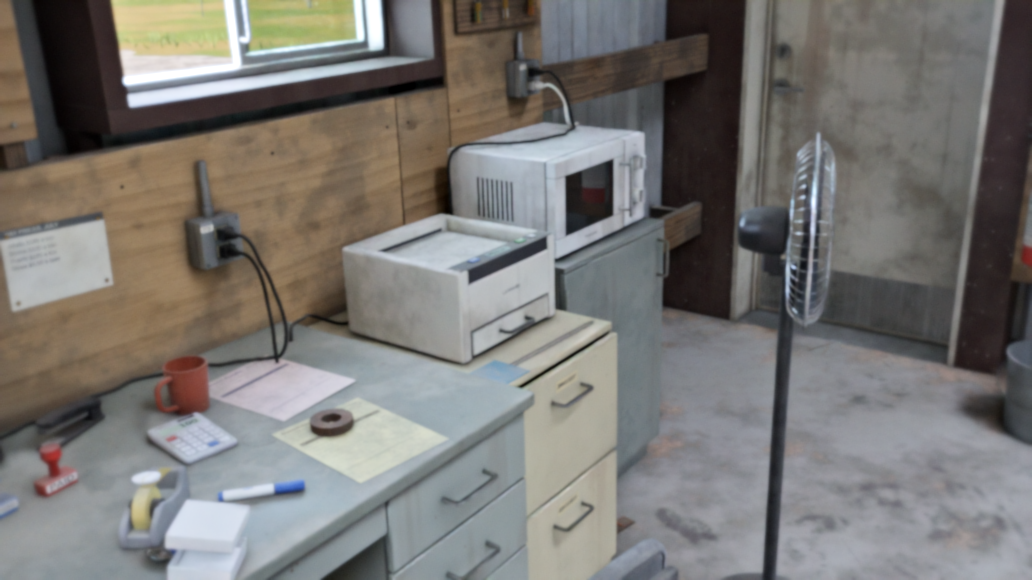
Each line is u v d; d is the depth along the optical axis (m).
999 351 3.630
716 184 4.114
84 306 1.915
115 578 1.385
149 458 1.709
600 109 3.749
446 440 1.738
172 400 1.852
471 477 1.825
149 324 2.041
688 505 2.880
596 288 2.634
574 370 2.226
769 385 3.636
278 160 2.240
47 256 1.835
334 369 2.047
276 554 1.426
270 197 2.240
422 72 2.604
